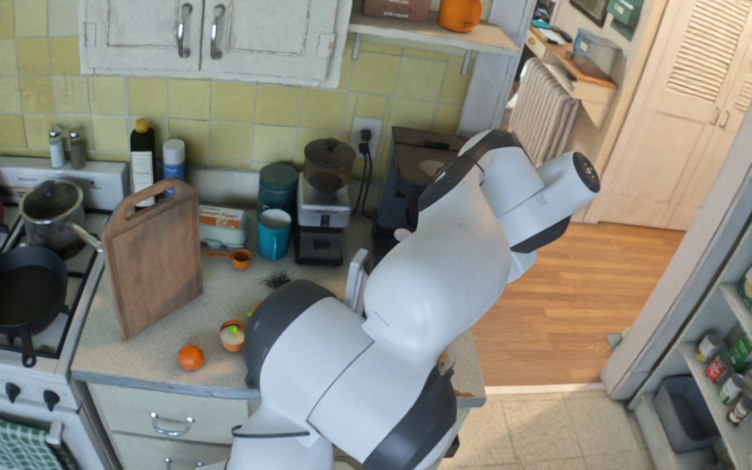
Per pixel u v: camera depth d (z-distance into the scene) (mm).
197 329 1118
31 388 969
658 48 2728
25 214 1109
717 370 1825
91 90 1222
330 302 512
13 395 952
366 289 509
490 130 773
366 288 509
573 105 3362
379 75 1307
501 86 1337
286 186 1327
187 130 1336
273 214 1337
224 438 1176
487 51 1086
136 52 880
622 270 3147
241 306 1196
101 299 1116
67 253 1221
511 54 1094
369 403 457
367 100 1347
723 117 3070
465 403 1127
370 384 463
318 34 911
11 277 1068
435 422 459
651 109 3002
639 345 2175
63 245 1180
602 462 2061
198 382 1016
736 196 1670
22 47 1106
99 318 1074
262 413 497
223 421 1131
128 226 918
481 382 1153
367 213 1540
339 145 1255
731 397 1746
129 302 1005
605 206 3435
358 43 1246
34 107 1217
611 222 3550
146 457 1224
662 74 2856
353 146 1422
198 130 1341
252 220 1433
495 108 1375
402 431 449
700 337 2030
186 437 1167
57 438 988
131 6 825
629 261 3235
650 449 2128
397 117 1385
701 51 2773
